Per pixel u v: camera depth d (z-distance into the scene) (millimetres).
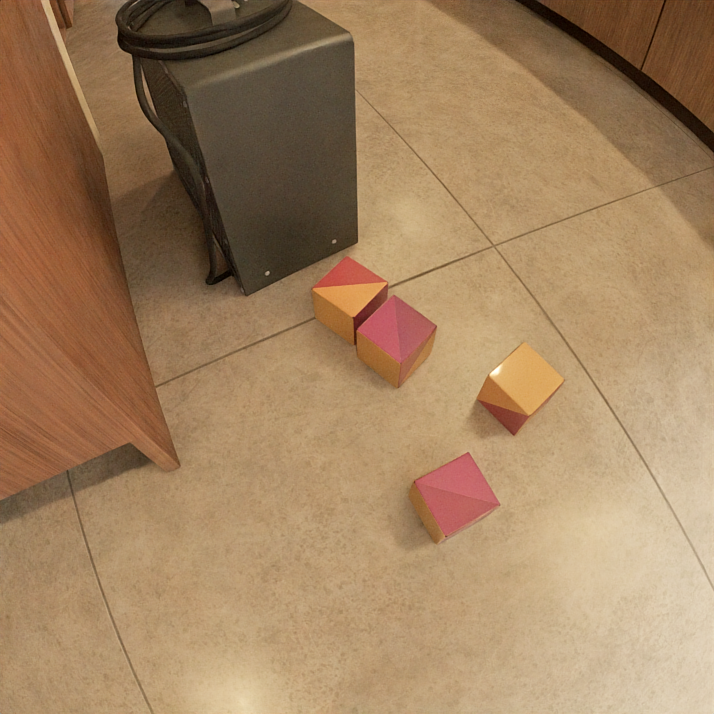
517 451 524
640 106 853
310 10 420
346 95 445
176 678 408
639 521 482
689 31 670
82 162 555
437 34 951
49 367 290
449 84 844
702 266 651
